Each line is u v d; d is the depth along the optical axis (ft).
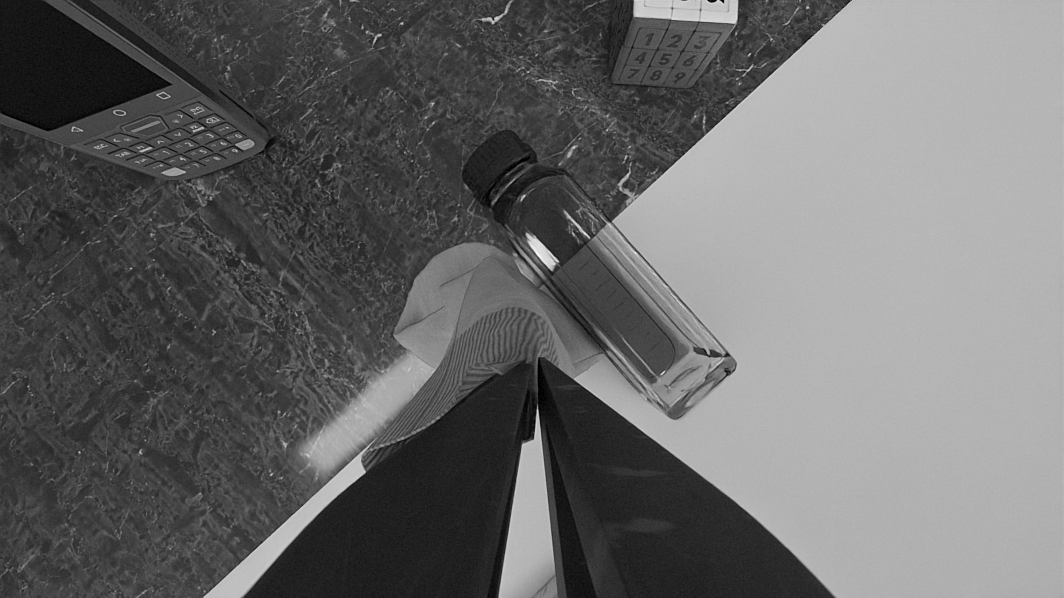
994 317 0.784
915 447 0.768
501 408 0.220
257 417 0.776
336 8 0.836
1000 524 0.756
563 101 0.817
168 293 0.795
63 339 0.790
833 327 0.786
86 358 0.787
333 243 0.800
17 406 0.782
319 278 0.795
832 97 0.820
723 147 0.814
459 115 0.817
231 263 0.798
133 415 0.778
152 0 0.841
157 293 0.795
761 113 0.819
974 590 0.748
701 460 0.770
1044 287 0.788
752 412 0.775
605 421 0.211
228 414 0.777
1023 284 0.789
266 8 0.837
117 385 0.783
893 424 0.771
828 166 0.809
